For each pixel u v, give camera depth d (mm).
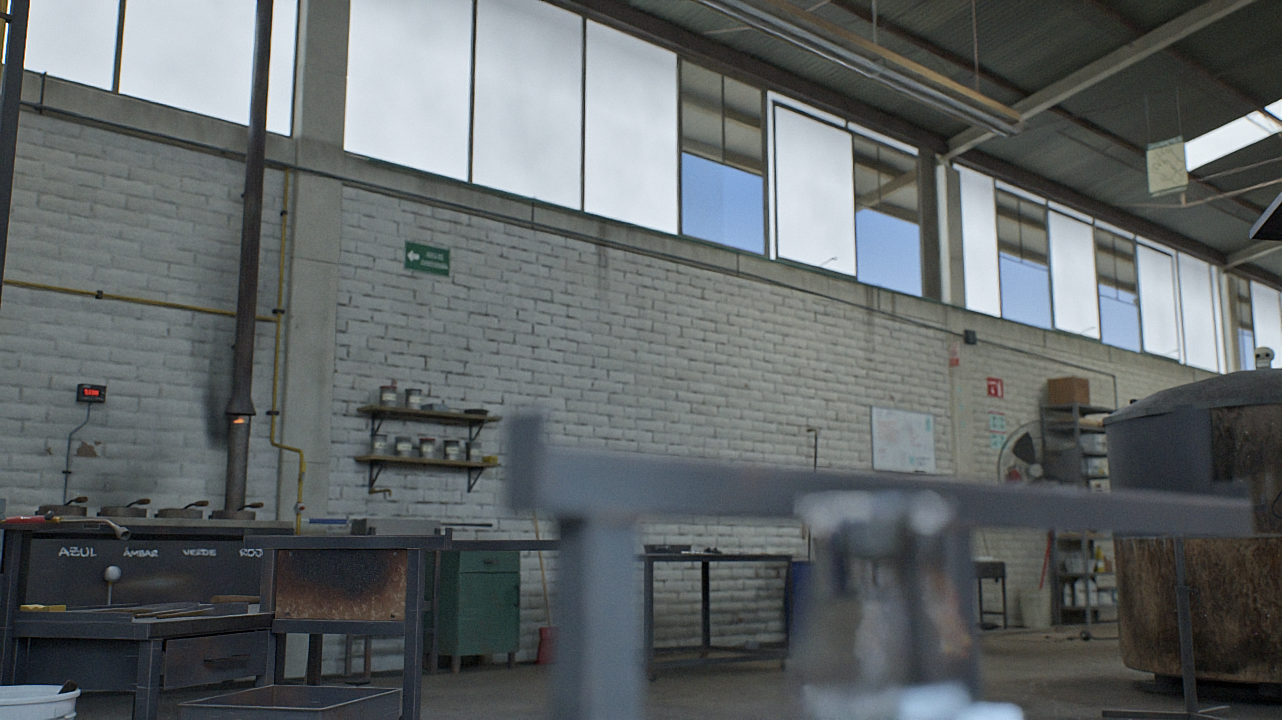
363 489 7149
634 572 670
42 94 6126
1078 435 12326
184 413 6477
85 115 6235
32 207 6087
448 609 7060
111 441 6201
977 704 881
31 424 5945
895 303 11142
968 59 10686
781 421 9825
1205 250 16254
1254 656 5432
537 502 635
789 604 7174
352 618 3290
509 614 7226
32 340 5999
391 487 7286
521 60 8513
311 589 3342
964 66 10719
